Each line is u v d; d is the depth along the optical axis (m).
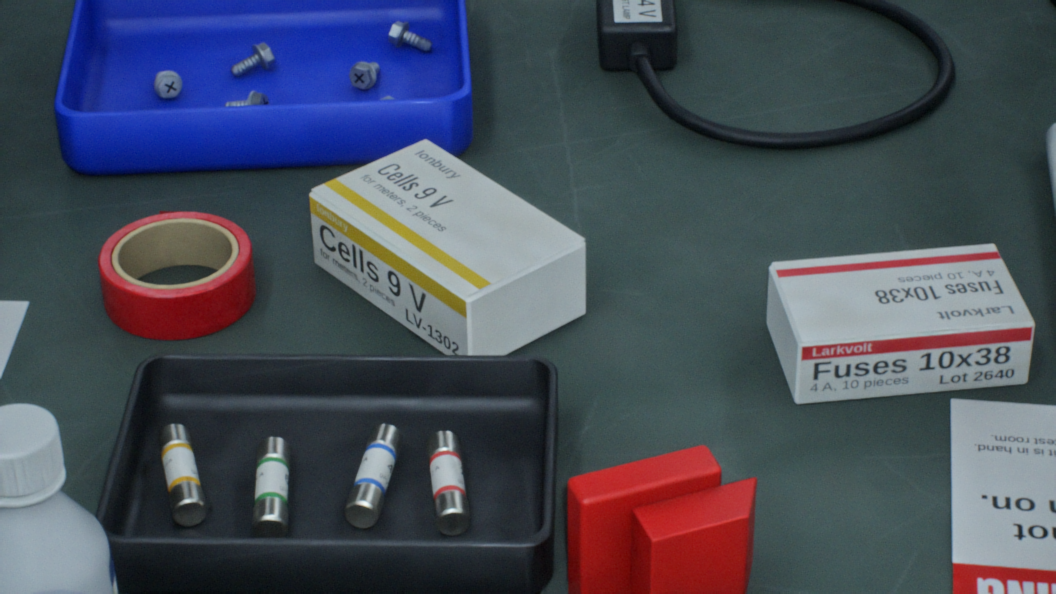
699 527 0.648
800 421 0.746
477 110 0.905
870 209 0.844
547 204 0.850
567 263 0.776
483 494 0.713
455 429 0.739
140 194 0.861
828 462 0.729
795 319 0.747
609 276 0.813
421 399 0.747
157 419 0.745
